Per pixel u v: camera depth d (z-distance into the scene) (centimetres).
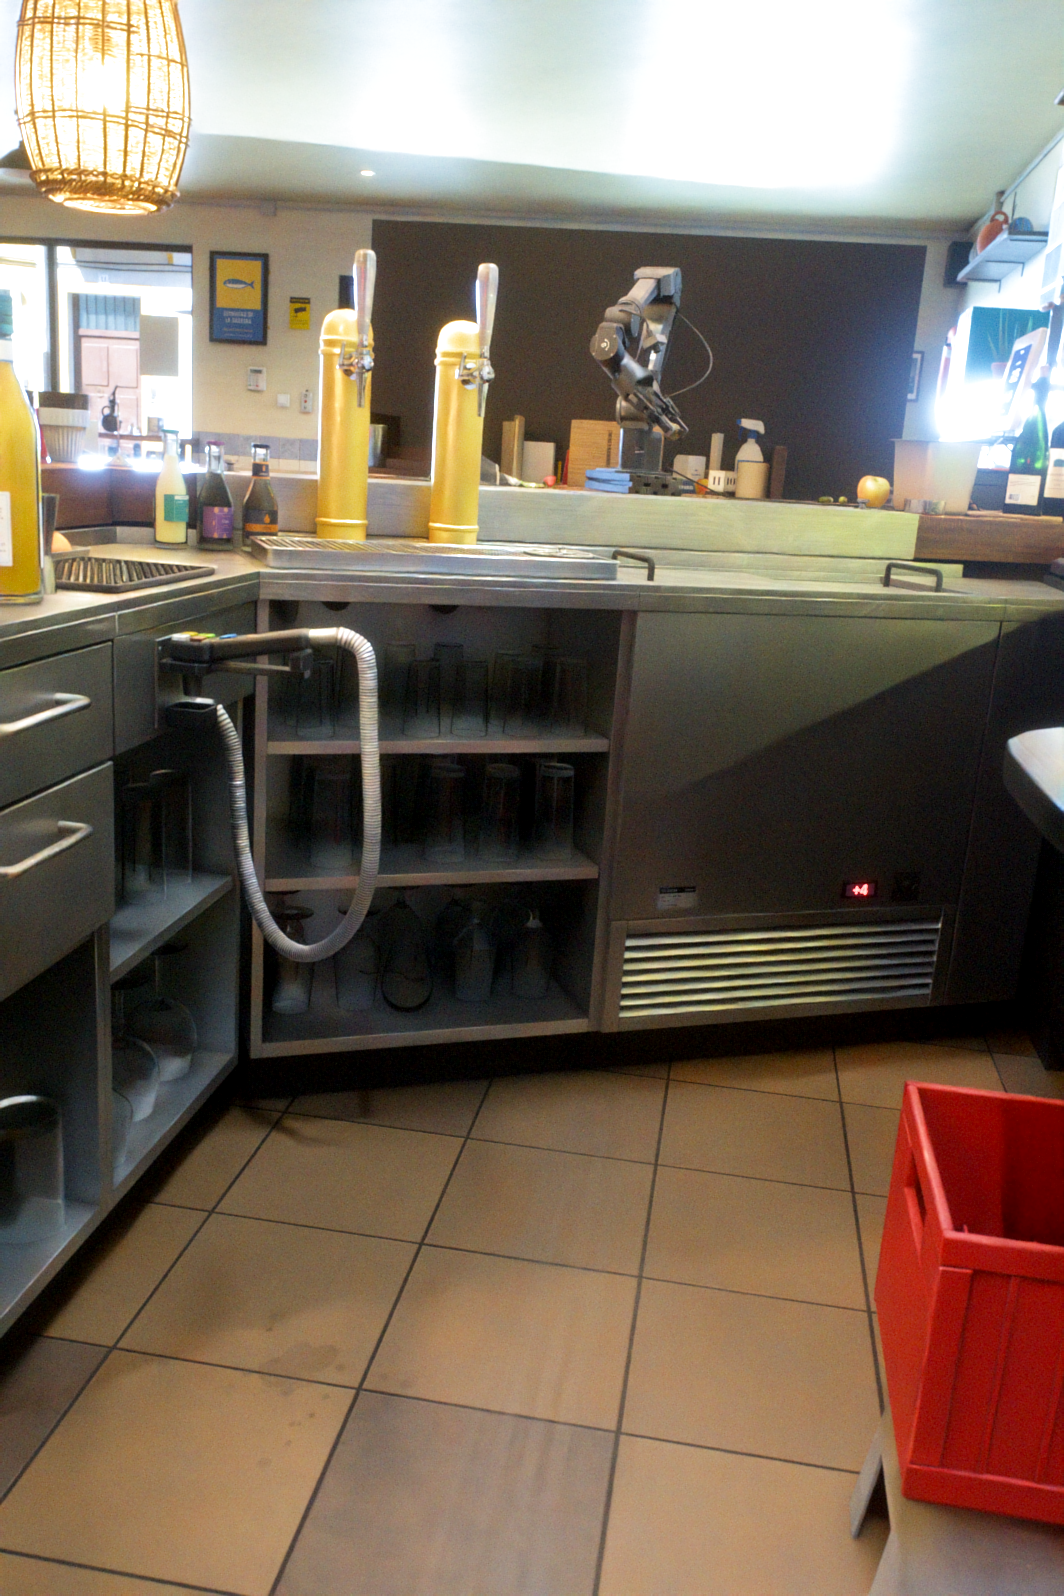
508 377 468.1
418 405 475.0
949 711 238.1
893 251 440.4
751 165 703.5
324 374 217.3
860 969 248.0
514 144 693.1
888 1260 134.9
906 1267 124.2
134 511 222.4
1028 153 637.3
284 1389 155.5
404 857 224.4
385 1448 147.5
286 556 197.9
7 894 134.0
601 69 547.7
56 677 139.3
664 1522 139.9
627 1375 161.9
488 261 459.9
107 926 161.3
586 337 461.1
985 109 567.3
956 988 255.1
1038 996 265.0
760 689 224.8
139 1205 190.1
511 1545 135.6
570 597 209.3
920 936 249.7
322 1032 220.3
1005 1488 113.2
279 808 241.4
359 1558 132.8
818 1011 246.1
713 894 232.3
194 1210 189.8
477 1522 138.2
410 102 622.2
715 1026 247.9
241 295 928.0
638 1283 180.1
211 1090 202.2
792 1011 244.2
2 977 134.7
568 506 245.1
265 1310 169.3
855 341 448.7
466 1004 235.3
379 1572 131.3
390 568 203.3
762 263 447.2
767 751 228.4
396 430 466.6
